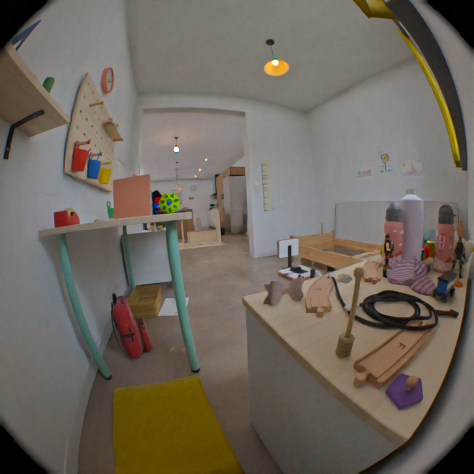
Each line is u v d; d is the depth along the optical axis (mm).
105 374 536
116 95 1105
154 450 260
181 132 3615
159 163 5708
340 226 2518
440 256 285
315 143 2874
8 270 219
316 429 142
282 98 2471
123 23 579
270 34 1107
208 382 631
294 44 1223
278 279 1840
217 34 1107
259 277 1944
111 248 1270
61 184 554
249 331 356
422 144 1157
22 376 130
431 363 90
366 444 66
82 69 441
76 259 689
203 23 922
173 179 8697
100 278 969
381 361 125
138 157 2070
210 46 1288
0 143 134
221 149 5081
